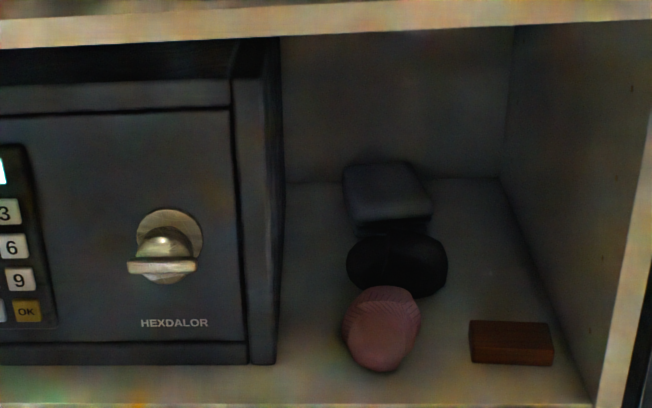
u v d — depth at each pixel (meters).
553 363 0.706
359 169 0.941
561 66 0.735
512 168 0.930
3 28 0.552
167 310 0.712
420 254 0.776
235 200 0.656
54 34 0.551
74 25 0.547
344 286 0.827
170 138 0.633
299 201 0.983
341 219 0.940
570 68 0.709
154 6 0.549
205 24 0.539
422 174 1.024
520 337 0.709
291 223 0.940
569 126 0.714
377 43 0.949
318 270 0.854
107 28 0.546
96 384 0.727
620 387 0.647
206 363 0.734
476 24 0.524
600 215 0.638
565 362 0.706
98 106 0.624
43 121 0.636
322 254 0.880
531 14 0.518
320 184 1.016
